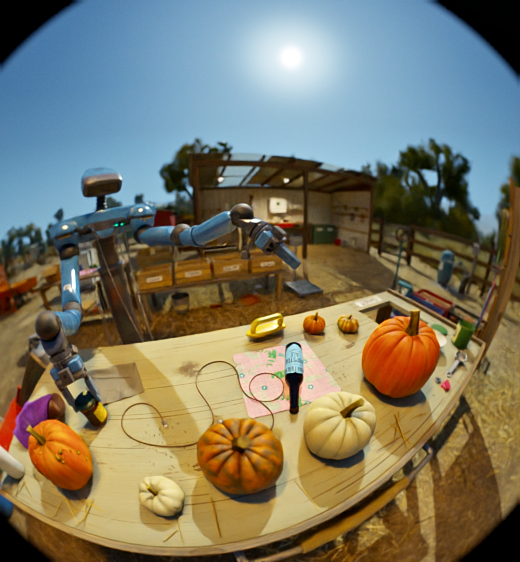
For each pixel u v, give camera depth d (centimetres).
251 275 260.6
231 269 253.4
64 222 59.2
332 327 79.2
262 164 394.9
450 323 66.7
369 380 45.8
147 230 84.7
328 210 736.7
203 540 13.8
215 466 21.9
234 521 18.6
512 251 32.4
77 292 57.6
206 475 22.5
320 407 33.7
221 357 65.2
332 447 26.6
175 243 74.1
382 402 42.0
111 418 37.3
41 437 14.2
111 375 52.1
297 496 23.4
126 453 29.1
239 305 282.0
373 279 366.5
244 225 55.0
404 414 36.1
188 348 69.3
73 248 65.3
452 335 60.7
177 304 249.9
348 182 578.6
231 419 30.9
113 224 78.4
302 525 16.2
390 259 529.9
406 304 92.8
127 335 112.9
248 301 292.5
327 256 543.6
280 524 17.8
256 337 71.4
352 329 72.0
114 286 100.4
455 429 68.3
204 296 313.3
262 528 17.2
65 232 58.8
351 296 296.8
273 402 47.3
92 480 18.8
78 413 34.8
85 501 12.7
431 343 35.1
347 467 27.6
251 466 21.8
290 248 650.4
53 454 13.5
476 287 304.6
